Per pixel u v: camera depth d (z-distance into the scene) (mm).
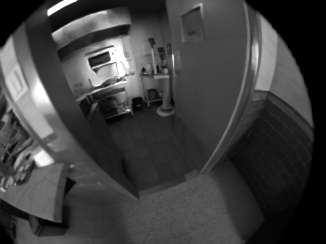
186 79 815
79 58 1453
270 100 341
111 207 927
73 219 768
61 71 197
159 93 2403
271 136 405
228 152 783
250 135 681
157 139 1636
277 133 331
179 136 1460
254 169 639
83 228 697
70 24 497
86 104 698
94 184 486
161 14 997
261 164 540
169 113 2086
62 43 677
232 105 429
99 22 664
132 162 1378
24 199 149
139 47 1675
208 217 666
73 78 1721
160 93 2362
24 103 119
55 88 177
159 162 1312
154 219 788
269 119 403
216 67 423
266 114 426
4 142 668
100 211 887
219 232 493
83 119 338
